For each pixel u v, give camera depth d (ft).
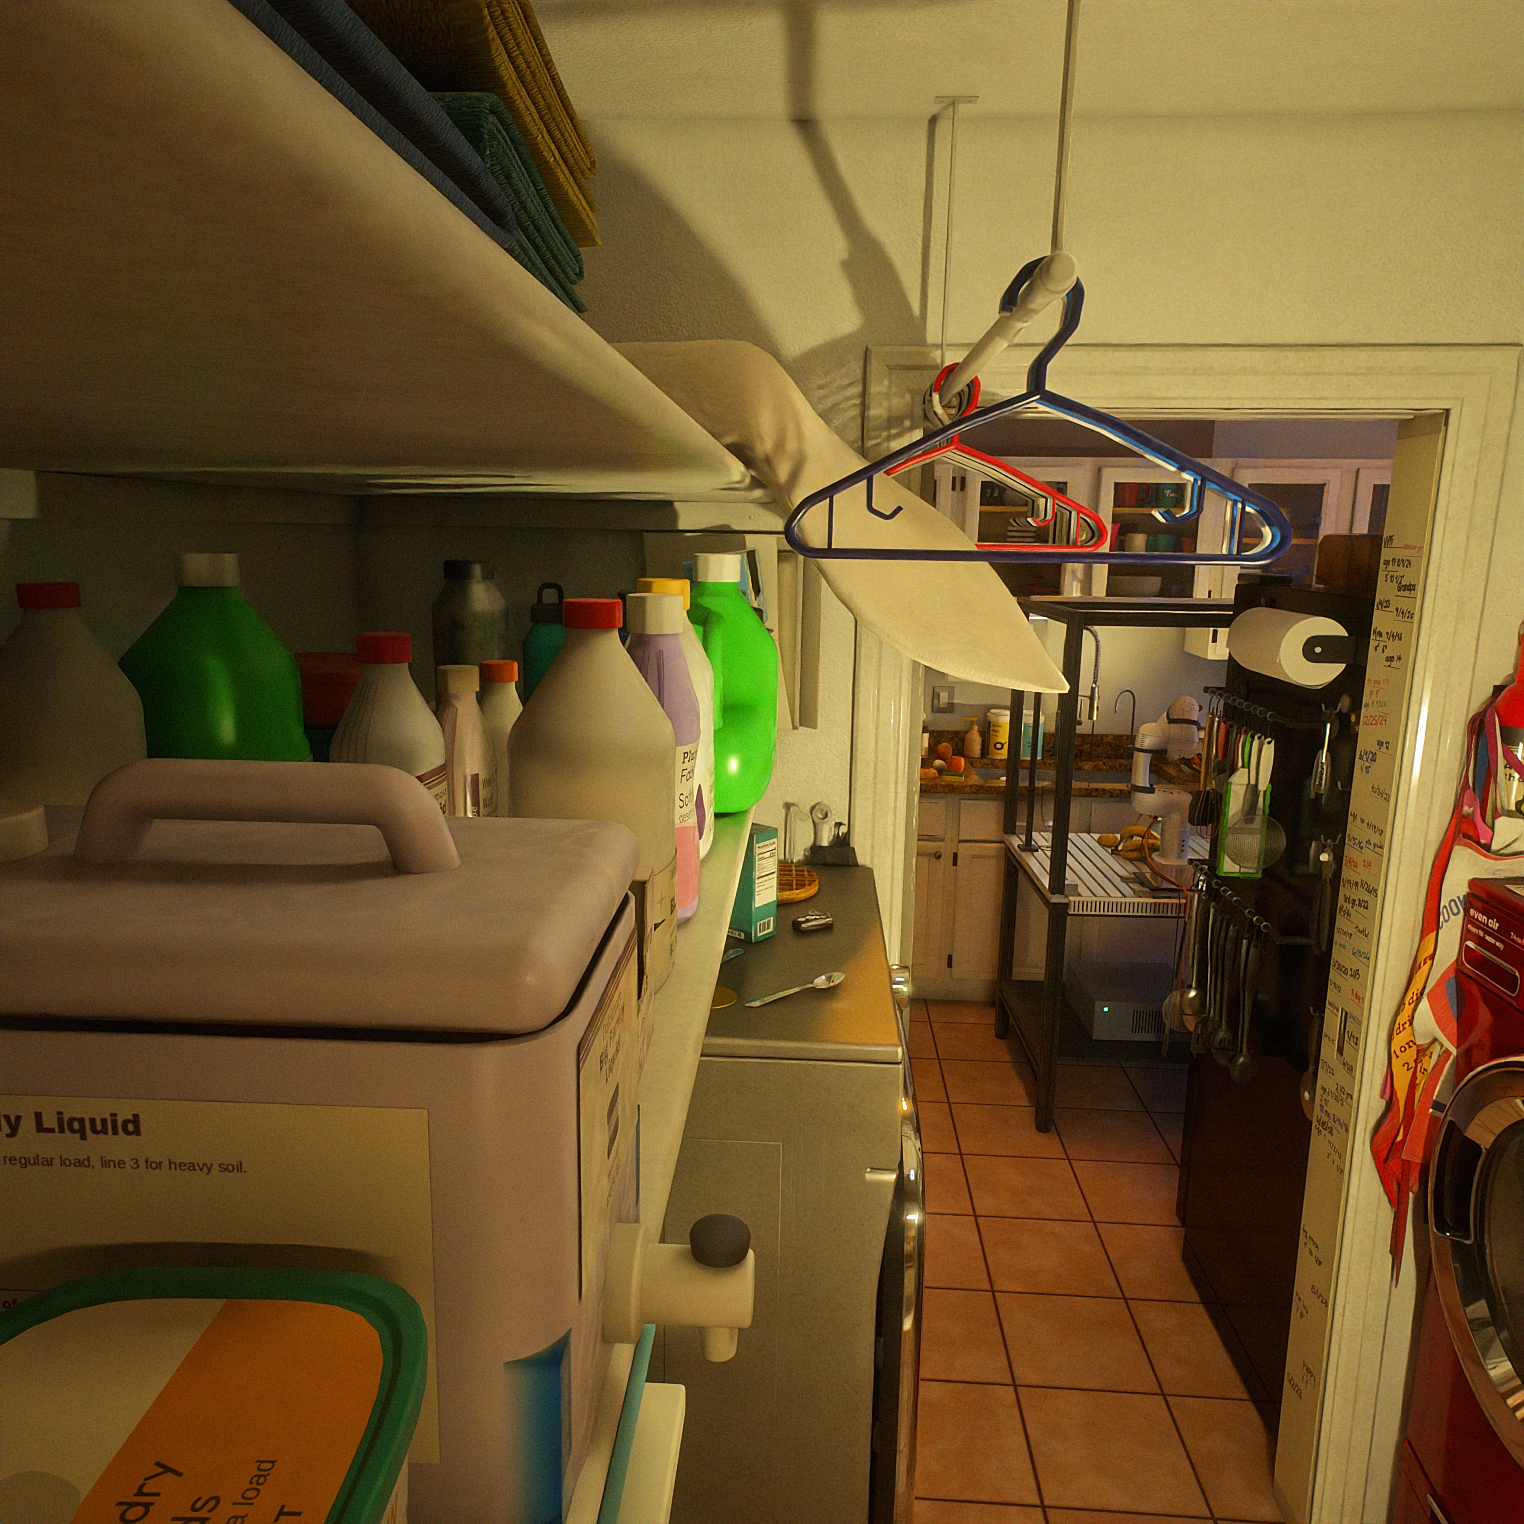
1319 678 7.008
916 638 3.602
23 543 3.654
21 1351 0.975
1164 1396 8.422
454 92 1.712
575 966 1.183
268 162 0.475
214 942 1.138
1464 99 5.401
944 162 5.716
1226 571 14.707
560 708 2.465
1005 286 5.811
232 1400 0.922
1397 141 5.594
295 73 0.482
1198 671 16.015
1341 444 15.803
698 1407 4.458
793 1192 4.264
